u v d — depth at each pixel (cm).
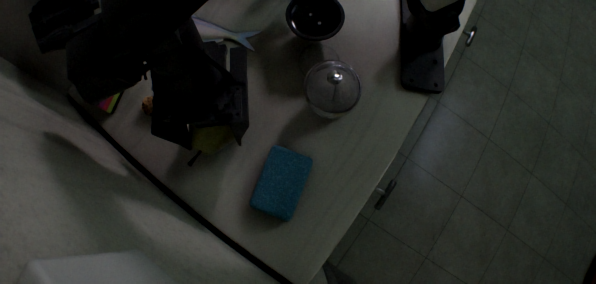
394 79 50.0
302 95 50.2
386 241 128.3
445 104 140.5
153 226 30.7
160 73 29.9
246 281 34.8
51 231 15.2
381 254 127.1
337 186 46.7
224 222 46.3
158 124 37.7
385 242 128.2
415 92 49.3
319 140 48.4
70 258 10.0
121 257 13.4
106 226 22.2
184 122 35.6
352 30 52.4
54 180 21.4
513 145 133.7
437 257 124.9
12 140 20.1
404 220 129.8
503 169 131.5
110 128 50.9
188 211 49.0
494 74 142.7
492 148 134.2
